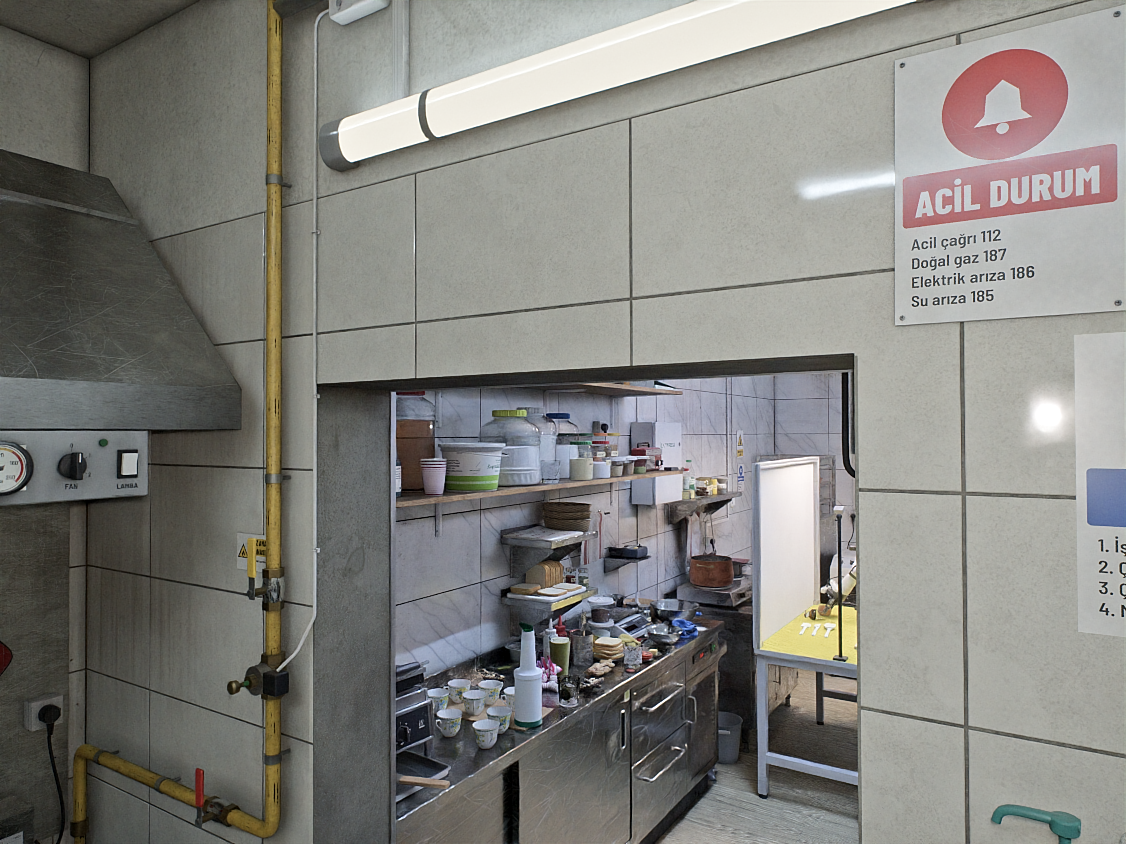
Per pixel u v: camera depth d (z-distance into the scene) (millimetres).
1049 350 761
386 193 1273
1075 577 748
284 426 1412
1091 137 742
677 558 4756
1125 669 725
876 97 853
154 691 1645
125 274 1427
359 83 1312
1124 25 729
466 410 3015
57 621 1745
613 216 1035
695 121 972
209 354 1404
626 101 1026
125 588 1710
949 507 809
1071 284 749
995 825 782
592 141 1055
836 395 6259
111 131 1765
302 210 1391
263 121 1456
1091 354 741
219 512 1520
